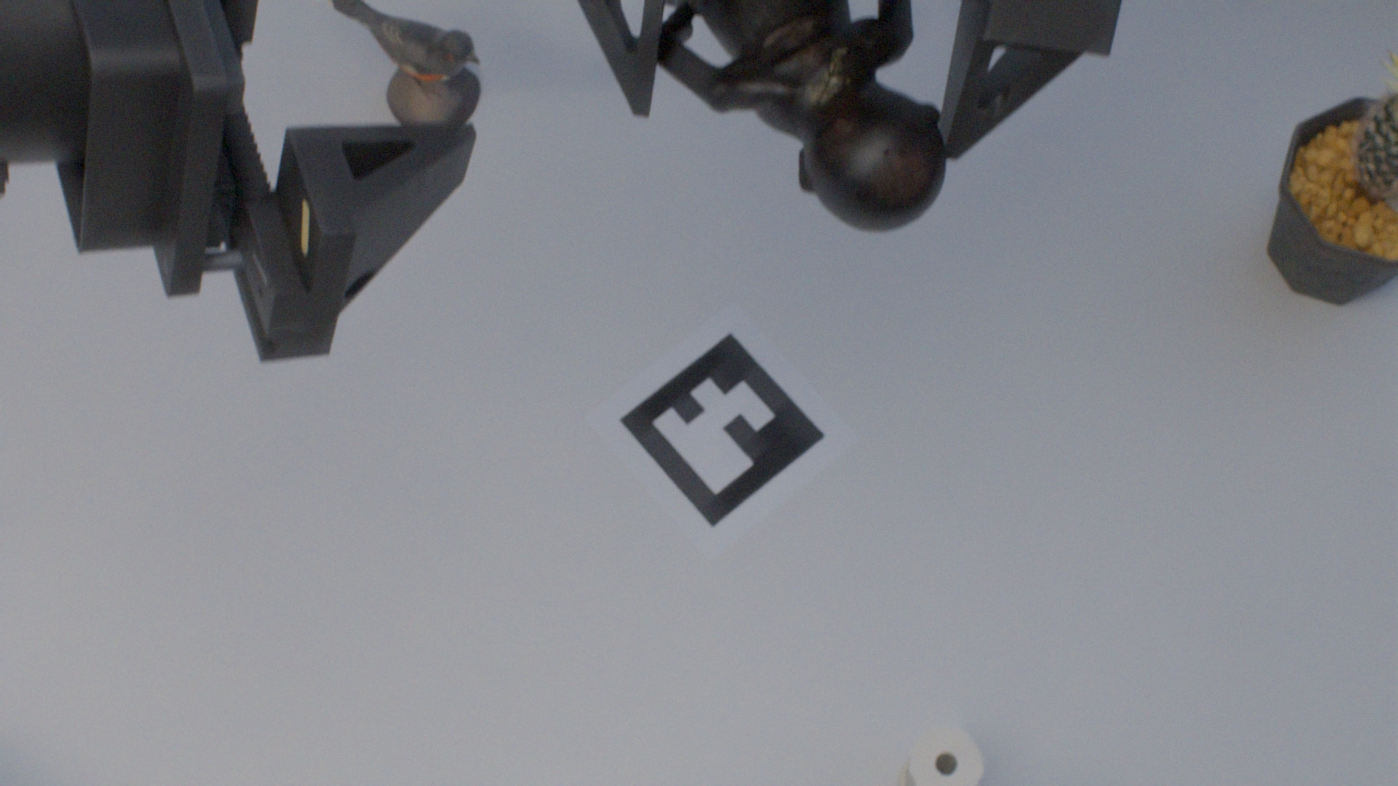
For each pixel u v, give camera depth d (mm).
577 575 778
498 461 798
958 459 792
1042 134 850
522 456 799
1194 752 743
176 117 391
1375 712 746
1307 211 770
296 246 411
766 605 771
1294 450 789
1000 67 479
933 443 795
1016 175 842
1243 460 788
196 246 411
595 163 852
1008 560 775
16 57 387
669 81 867
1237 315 813
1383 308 812
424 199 424
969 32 461
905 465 792
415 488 795
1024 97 461
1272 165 840
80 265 840
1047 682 755
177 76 383
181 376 818
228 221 431
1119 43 867
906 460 793
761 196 842
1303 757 740
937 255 829
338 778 749
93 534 792
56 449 807
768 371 810
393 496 794
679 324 820
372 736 755
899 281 824
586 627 770
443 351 819
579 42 876
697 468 794
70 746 758
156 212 413
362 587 779
